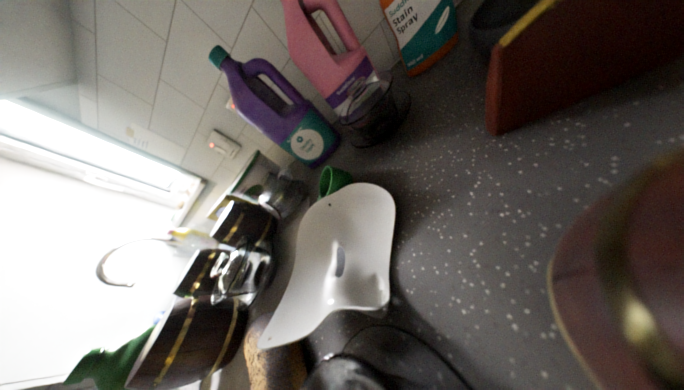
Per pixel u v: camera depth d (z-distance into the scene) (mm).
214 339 219
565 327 54
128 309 772
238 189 370
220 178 620
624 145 91
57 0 263
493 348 87
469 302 102
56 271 681
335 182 209
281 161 577
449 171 154
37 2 247
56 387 771
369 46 349
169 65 350
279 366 138
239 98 261
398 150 219
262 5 294
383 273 144
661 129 85
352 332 142
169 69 355
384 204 170
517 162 121
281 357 143
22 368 559
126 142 480
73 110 411
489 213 117
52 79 320
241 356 230
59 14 274
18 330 580
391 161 218
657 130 86
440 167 163
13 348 563
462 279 110
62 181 791
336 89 272
